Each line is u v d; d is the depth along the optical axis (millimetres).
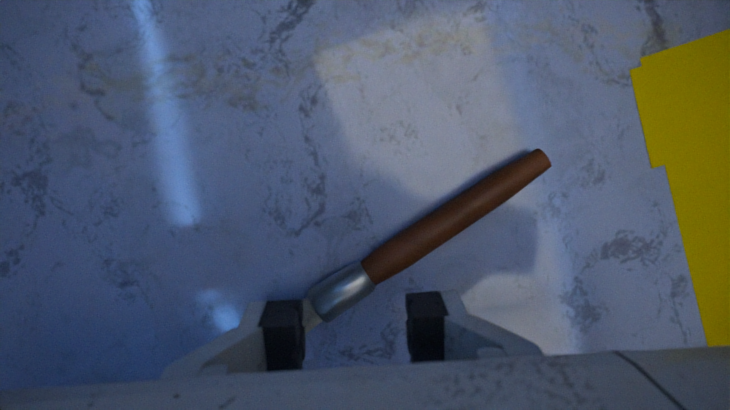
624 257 171
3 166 158
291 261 167
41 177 159
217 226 164
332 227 166
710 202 170
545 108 163
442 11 157
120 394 81
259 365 118
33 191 160
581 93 163
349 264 160
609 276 172
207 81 157
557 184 167
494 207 156
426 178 165
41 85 155
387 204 165
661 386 77
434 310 123
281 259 166
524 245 169
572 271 171
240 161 161
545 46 160
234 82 158
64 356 168
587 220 169
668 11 160
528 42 160
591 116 164
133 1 153
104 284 165
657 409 72
